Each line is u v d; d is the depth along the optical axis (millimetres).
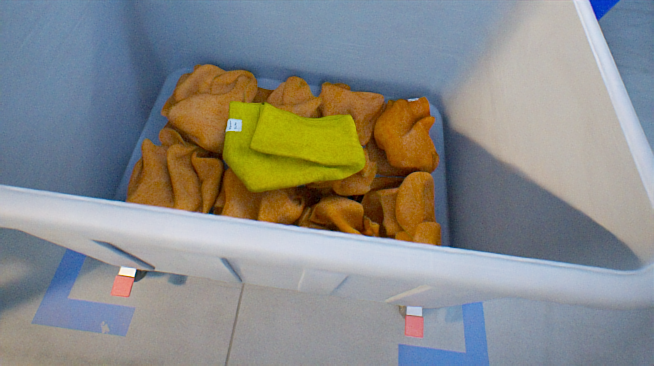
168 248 383
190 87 998
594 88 550
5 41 577
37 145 660
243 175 802
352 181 903
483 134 852
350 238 383
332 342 901
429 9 902
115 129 889
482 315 959
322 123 917
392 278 380
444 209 961
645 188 444
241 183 835
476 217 815
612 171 493
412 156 912
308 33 995
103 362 845
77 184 775
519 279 371
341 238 382
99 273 943
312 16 953
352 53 1032
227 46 1062
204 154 905
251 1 938
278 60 1082
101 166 849
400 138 927
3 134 590
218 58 1102
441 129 1095
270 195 810
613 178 489
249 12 964
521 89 735
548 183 610
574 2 628
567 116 595
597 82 546
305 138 865
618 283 376
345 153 838
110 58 842
